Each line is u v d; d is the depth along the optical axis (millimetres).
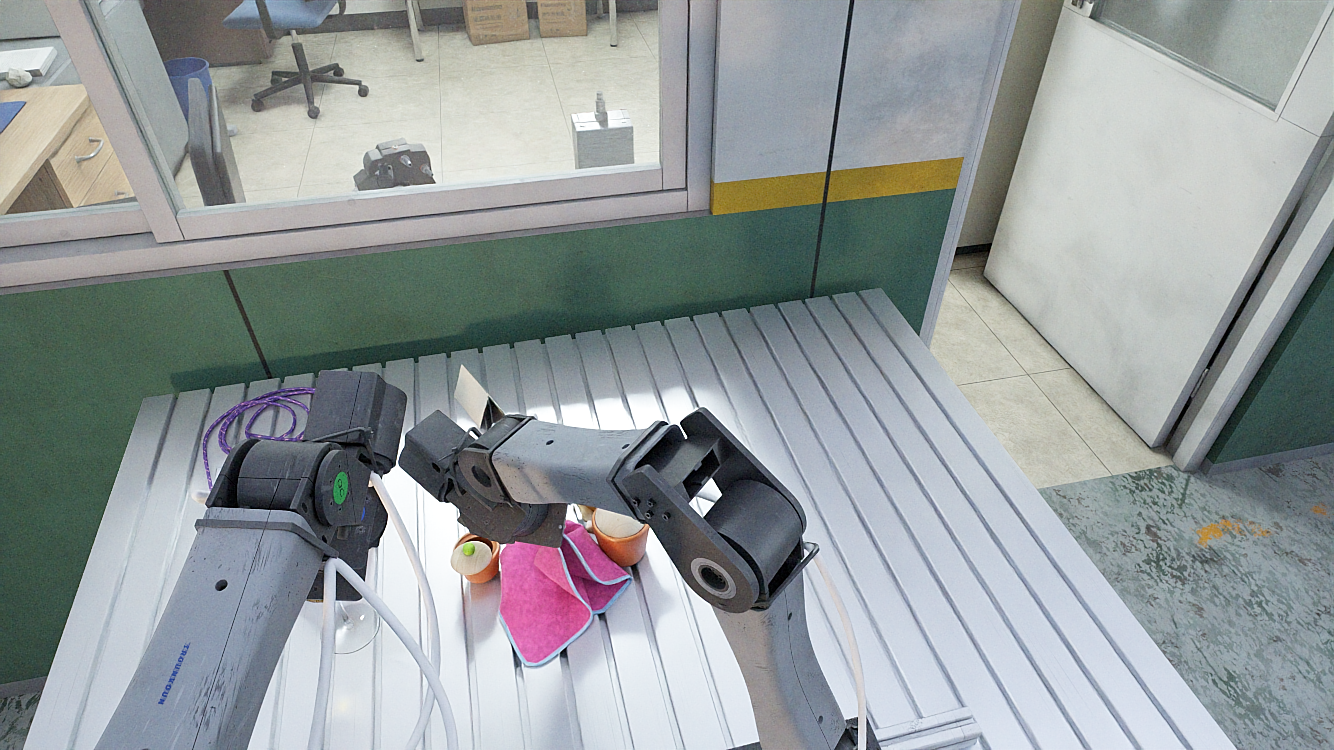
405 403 645
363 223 1309
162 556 1074
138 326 1310
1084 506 2219
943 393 1314
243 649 438
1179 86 2078
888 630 993
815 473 1185
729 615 609
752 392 1316
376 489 594
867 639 984
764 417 1272
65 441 1419
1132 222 2301
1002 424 2457
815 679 673
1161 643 1910
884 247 1534
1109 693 933
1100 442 2401
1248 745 1730
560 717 911
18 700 1802
